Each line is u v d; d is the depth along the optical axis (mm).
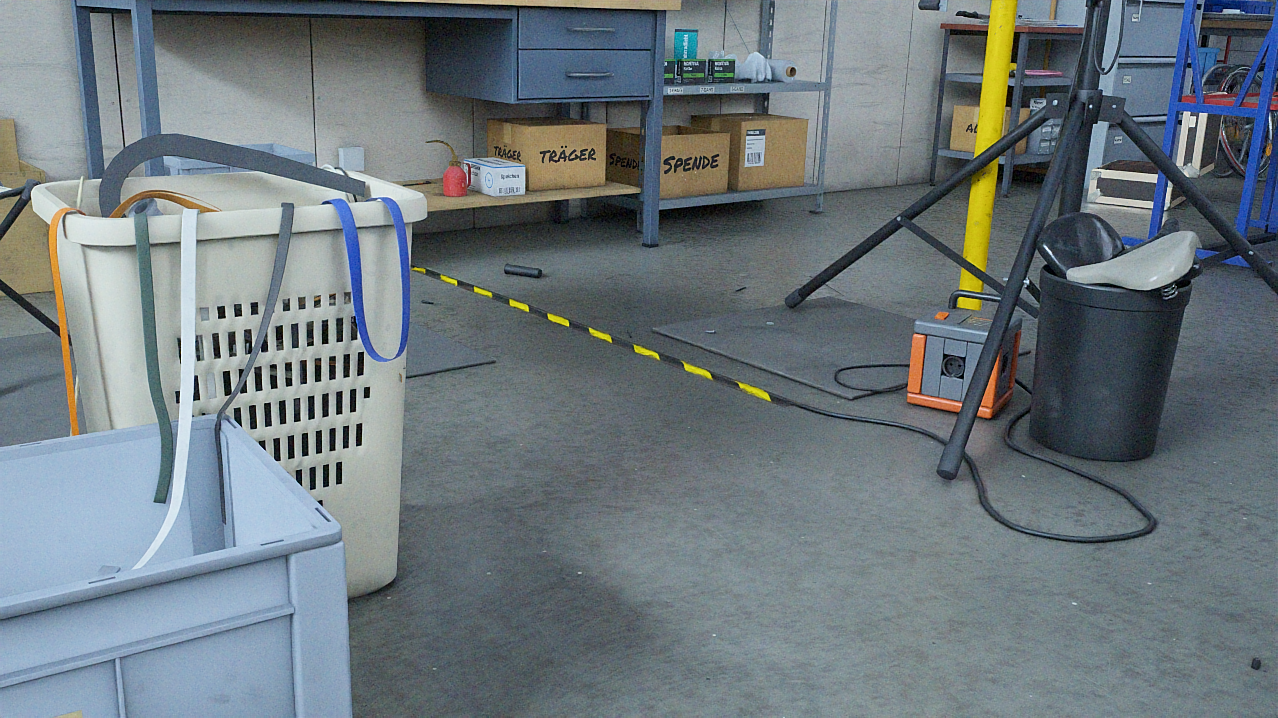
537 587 1757
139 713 1096
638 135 4563
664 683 1518
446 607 1690
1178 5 6223
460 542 1895
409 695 1473
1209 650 1642
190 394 1409
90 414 1593
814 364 2884
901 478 2217
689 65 4581
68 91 3524
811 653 1601
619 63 3996
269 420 1565
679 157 4603
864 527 2000
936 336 2565
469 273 3775
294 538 1132
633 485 2143
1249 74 4025
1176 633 1685
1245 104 4075
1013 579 1832
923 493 2151
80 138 3576
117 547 1421
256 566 1124
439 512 2003
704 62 4626
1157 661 1609
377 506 1674
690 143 4621
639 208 4519
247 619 1120
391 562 1725
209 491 1464
